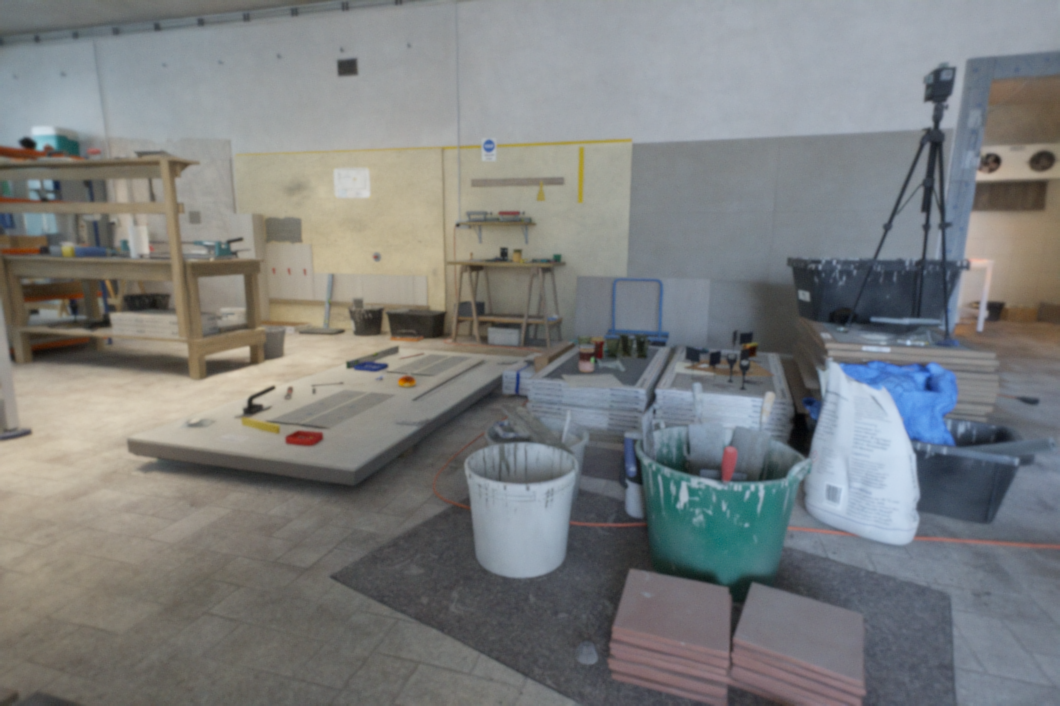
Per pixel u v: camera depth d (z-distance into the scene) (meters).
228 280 6.633
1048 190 7.153
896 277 3.060
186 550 1.799
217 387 3.744
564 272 5.495
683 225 5.102
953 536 1.929
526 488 1.571
